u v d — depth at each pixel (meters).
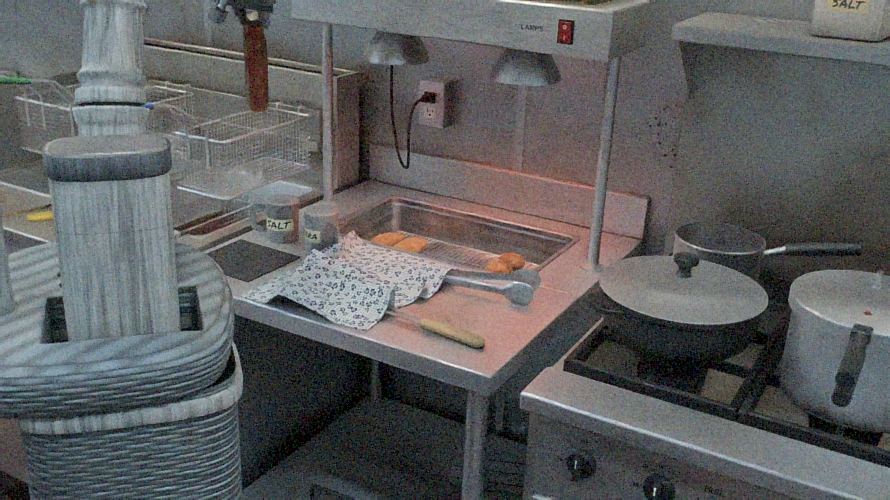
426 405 2.739
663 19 2.055
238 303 1.838
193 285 1.295
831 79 1.810
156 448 1.179
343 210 2.322
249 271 1.946
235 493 1.268
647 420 1.443
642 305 1.517
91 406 1.100
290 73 2.444
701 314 1.490
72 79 2.650
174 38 2.792
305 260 1.987
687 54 1.867
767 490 1.388
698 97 1.948
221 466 1.230
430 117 2.367
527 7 1.819
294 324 1.778
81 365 1.088
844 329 1.365
